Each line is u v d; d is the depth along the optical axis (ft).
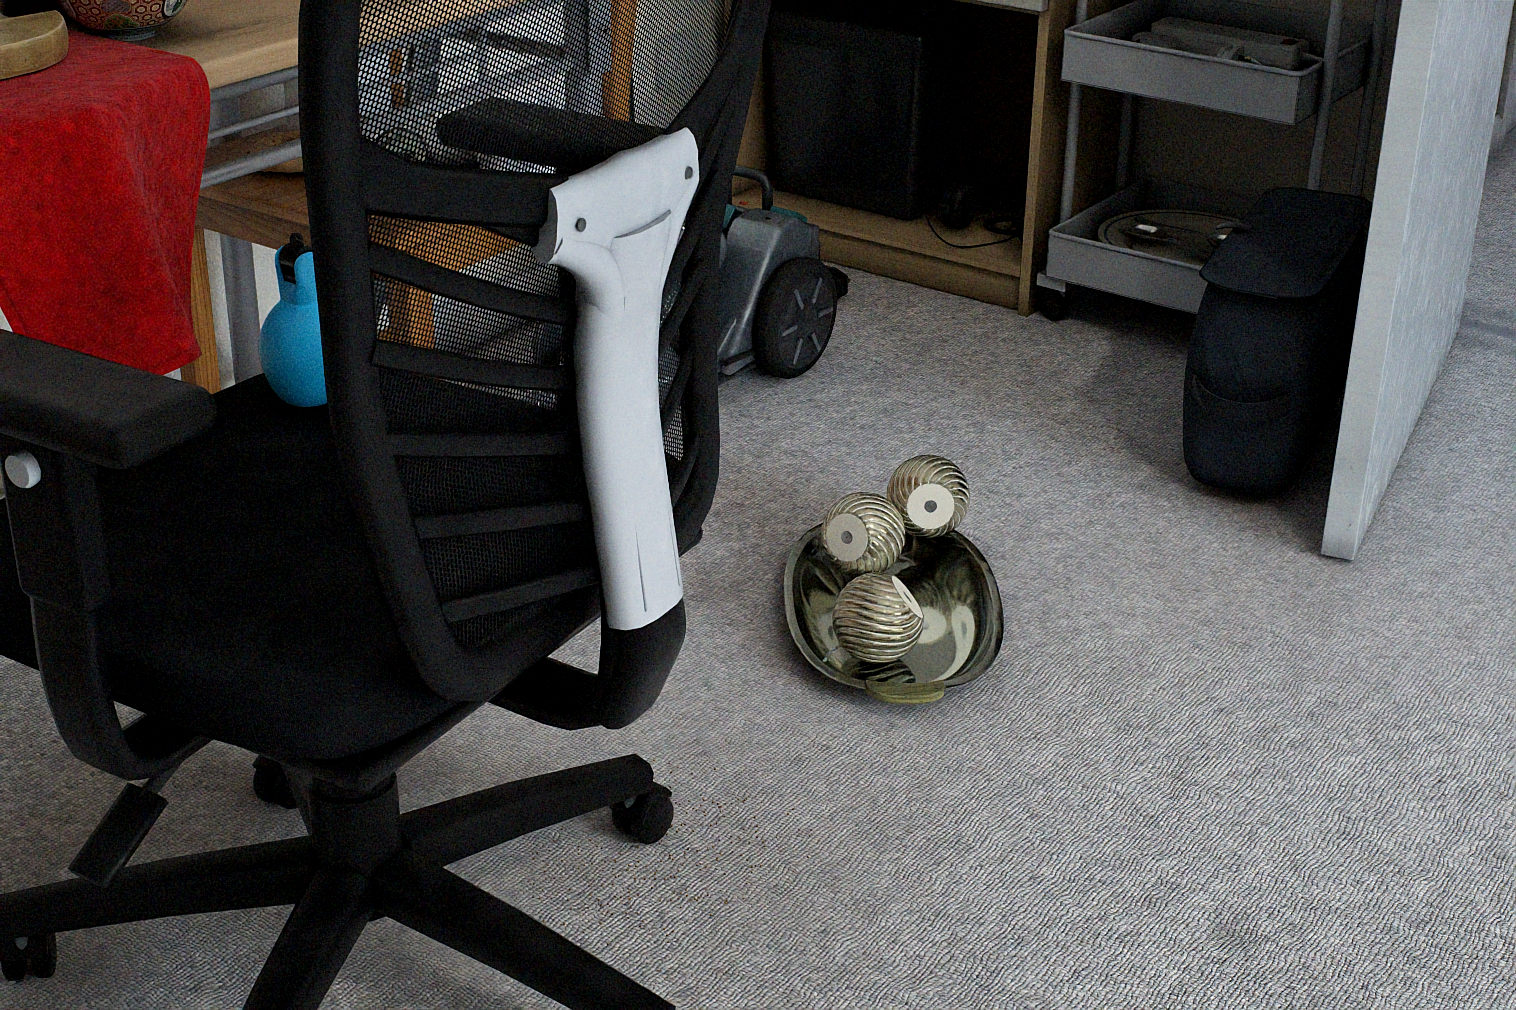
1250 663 7.480
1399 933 6.104
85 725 4.419
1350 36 9.952
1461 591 7.982
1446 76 7.749
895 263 10.870
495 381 4.297
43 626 4.320
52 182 4.911
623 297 4.389
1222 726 7.104
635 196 4.319
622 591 4.667
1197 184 10.918
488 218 4.038
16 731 6.954
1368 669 7.453
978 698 7.244
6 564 4.866
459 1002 5.776
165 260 5.094
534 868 6.334
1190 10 10.385
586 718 4.906
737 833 6.513
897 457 8.979
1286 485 8.528
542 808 6.029
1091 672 7.410
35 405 3.918
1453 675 7.423
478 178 3.986
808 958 5.983
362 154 3.778
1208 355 8.322
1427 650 7.578
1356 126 10.293
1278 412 8.238
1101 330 10.327
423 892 5.541
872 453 9.011
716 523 8.400
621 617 4.693
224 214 7.644
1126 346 10.146
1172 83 9.424
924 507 7.972
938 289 10.771
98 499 4.167
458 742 6.947
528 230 4.164
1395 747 6.999
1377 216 7.543
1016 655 7.509
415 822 5.801
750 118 11.240
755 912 6.160
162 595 4.745
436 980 5.858
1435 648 7.592
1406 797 6.734
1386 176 7.469
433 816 5.842
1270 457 8.394
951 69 10.791
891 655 7.311
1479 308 10.695
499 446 4.403
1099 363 9.949
